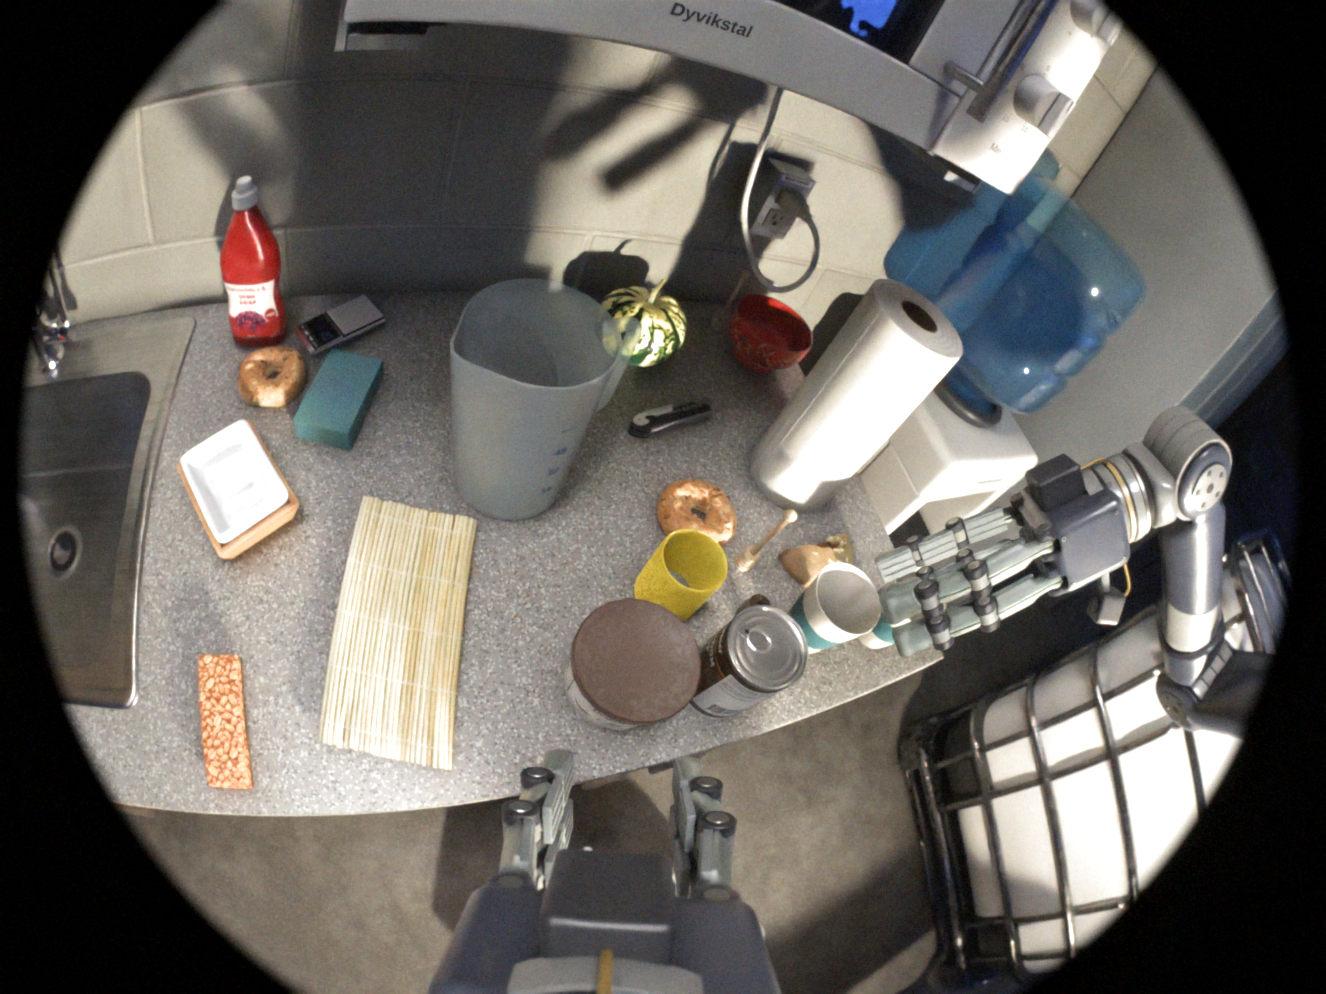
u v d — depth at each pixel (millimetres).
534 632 507
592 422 676
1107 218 795
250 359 526
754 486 703
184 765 302
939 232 898
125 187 375
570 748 454
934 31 226
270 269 493
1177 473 264
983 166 324
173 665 346
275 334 562
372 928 824
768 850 1246
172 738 309
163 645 351
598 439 664
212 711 334
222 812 297
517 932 110
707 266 840
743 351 795
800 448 633
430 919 894
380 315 635
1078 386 931
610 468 646
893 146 712
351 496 516
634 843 1171
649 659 442
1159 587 2763
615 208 705
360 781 370
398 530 506
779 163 685
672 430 711
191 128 375
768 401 807
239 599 412
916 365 504
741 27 216
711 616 579
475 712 444
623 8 196
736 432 747
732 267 855
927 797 1359
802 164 714
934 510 1117
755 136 659
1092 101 648
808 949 1078
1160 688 390
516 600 519
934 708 1669
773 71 242
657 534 616
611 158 638
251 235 451
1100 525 280
